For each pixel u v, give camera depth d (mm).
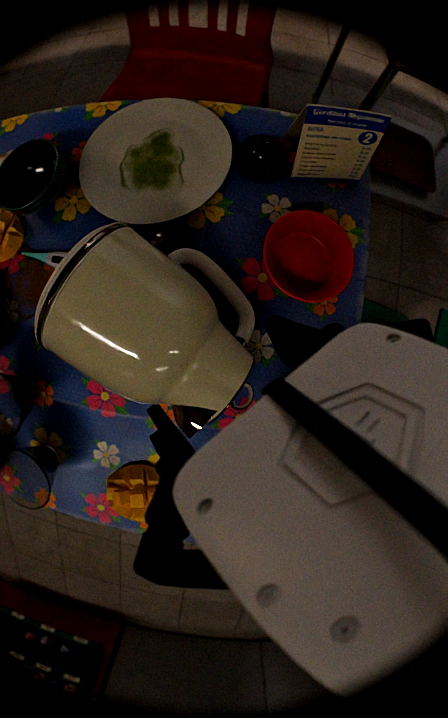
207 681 1052
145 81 664
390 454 70
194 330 302
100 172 401
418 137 867
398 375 87
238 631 1387
